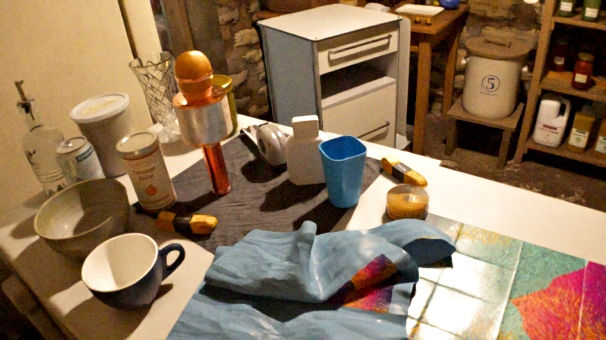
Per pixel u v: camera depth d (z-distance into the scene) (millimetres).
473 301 466
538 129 2008
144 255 526
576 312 431
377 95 1679
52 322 609
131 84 969
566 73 1955
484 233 559
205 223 593
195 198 684
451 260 524
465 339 425
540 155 2197
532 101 1918
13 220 671
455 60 2363
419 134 2164
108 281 506
